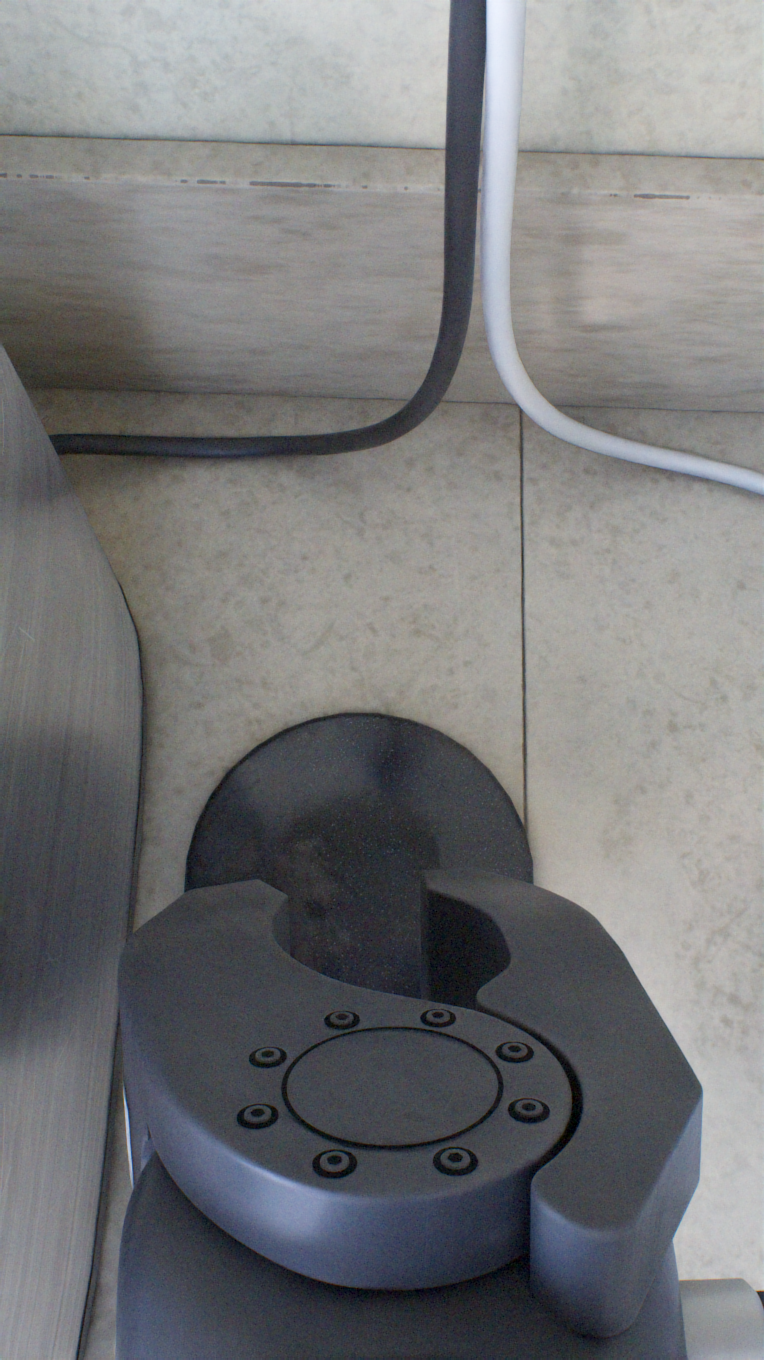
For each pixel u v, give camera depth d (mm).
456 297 244
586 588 352
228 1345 109
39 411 380
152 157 303
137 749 308
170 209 309
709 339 346
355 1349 108
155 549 358
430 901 206
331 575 354
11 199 308
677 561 356
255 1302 114
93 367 371
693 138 301
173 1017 149
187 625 347
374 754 323
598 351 353
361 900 304
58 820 233
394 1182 114
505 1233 117
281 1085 132
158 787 326
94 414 379
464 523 362
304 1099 130
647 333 345
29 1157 215
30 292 341
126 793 293
